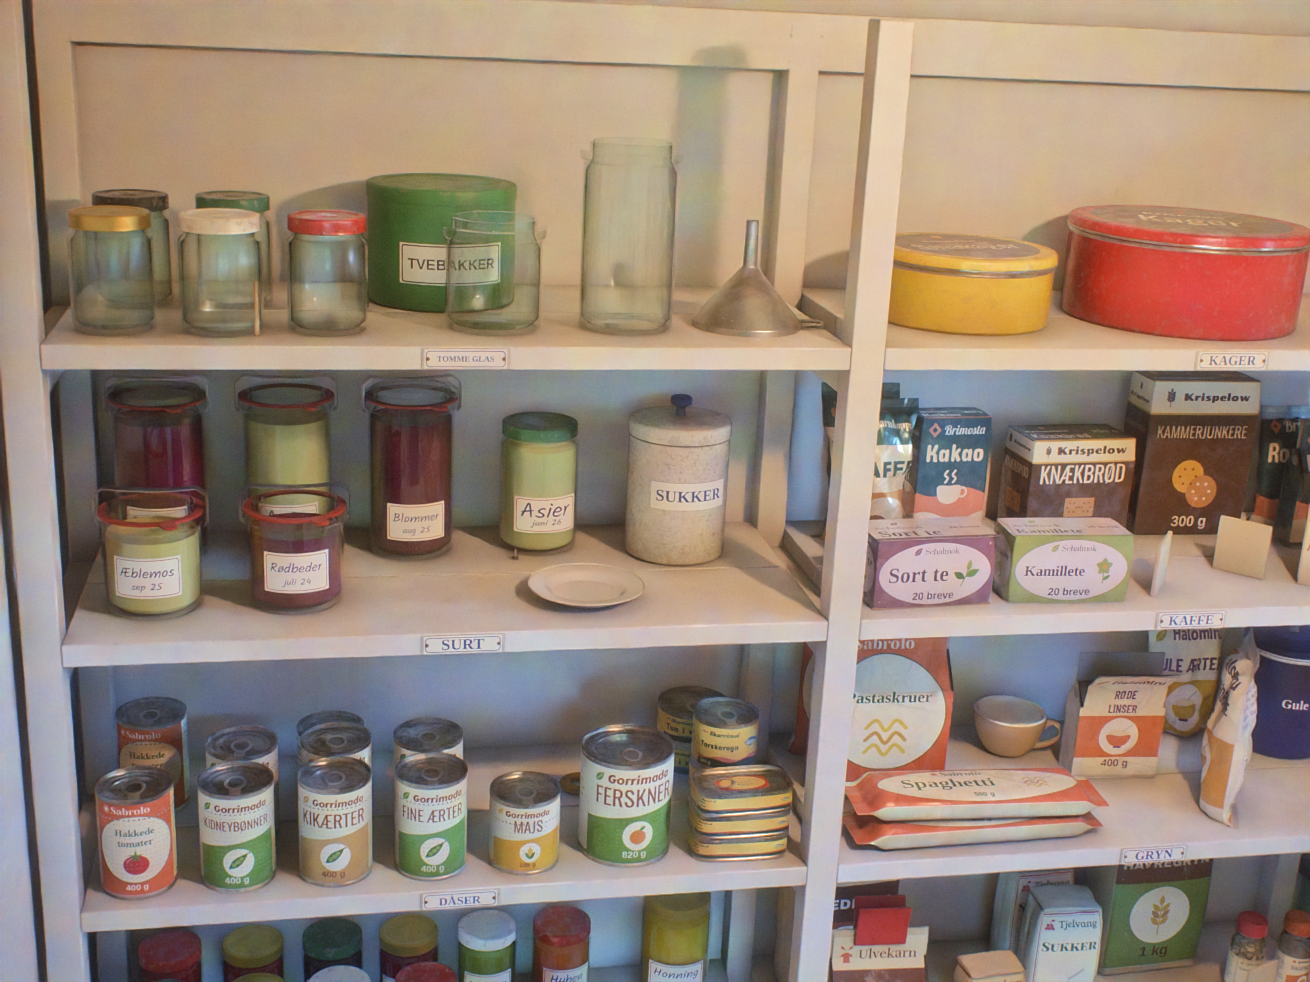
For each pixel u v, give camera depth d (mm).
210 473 1764
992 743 1950
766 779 1714
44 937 1603
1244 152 1886
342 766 1638
